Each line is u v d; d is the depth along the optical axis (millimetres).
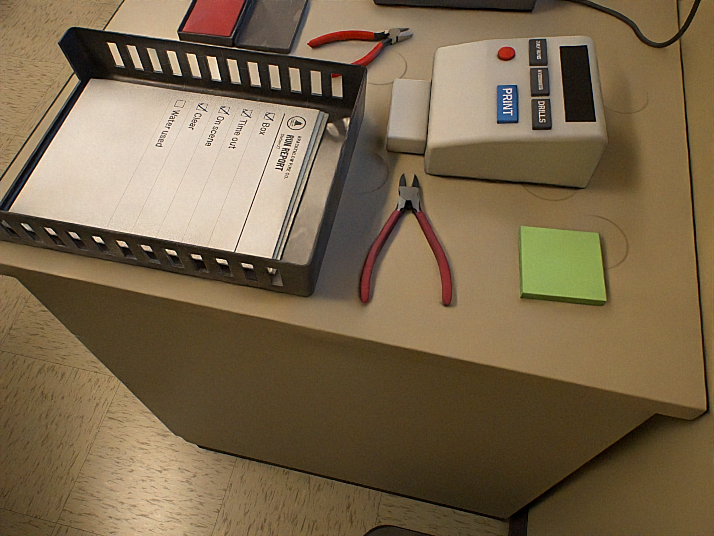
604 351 525
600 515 707
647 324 538
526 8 758
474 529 1141
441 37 746
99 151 639
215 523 1152
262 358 670
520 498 955
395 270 571
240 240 577
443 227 596
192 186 613
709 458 488
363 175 632
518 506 1007
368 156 646
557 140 559
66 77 1810
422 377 607
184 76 689
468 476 911
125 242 531
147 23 767
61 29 1927
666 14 763
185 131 653
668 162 636
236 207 598
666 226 593
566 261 561
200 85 695
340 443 920
